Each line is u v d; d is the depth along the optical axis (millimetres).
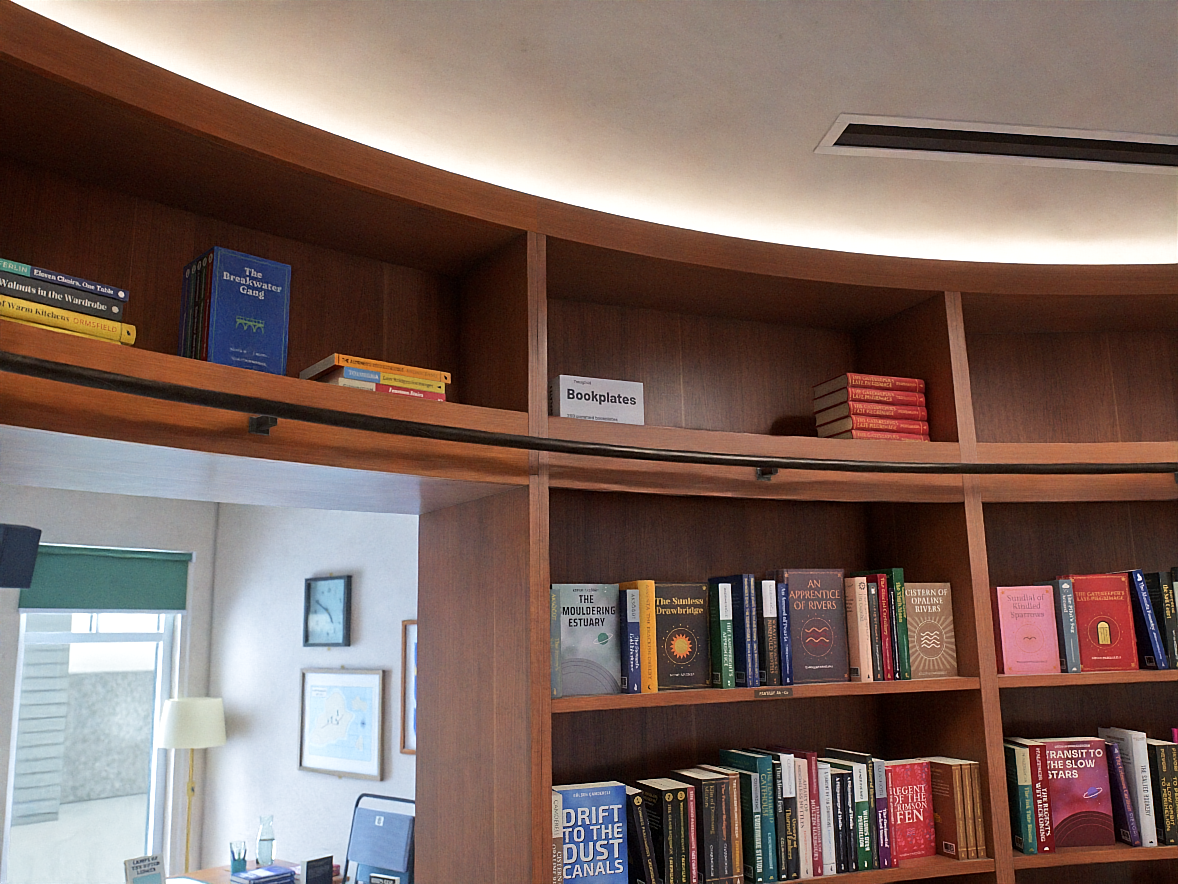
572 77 1699
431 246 1962
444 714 2008
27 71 1315
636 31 1570
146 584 5534
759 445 2065
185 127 1477
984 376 2602
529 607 1753
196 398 1352
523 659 1754
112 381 1264
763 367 2467
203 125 1492
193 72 1652
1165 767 2127
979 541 2169
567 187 2124
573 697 1784
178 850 5470
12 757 4944
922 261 2284
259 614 5527
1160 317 2505
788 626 2025
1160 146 2012
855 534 2474
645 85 1729
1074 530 2516
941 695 2214
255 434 1482
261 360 1553
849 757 2081
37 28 1310
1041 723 2422
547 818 1696
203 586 5826
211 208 1762
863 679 2061
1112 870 2349
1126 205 2256
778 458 1997
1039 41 1608
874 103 1800
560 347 2267
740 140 1932
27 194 1562
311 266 1930
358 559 5030
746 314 2428
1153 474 2240
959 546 2189
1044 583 2274
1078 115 1848
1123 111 1834
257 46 1584
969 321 2515
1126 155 2019
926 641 2151
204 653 5769
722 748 2225
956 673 2166
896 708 2356
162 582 5611
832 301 2342
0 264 1279
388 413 1649
